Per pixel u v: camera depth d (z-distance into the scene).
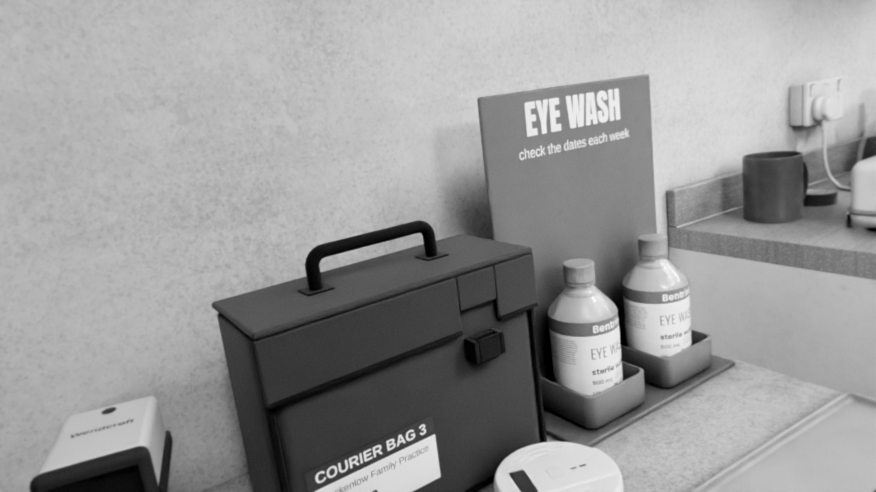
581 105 0.712
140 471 0.382
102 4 0.552
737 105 1.043
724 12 0.997
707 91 0.998
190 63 0.595
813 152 1.150
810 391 0.684
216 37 0.604
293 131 0.654
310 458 0.484
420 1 0.713
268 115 0.638
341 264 0.700
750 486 0.539
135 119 0.576
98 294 0.577
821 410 0.626
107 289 0.581
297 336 0.460
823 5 1.137
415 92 0.724
